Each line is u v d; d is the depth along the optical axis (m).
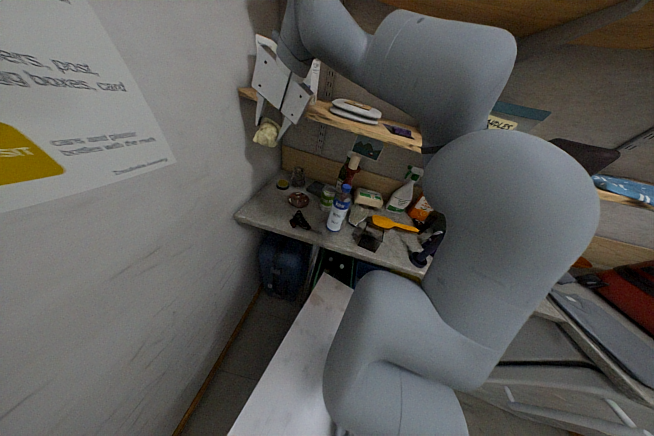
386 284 0.184
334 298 0.547
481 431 1.023
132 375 0.461
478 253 0.151
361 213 0.750
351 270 1.261
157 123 0.323
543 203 0.119
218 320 0.787
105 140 0.272
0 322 0.257
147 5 0.284
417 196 0.893
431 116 0.199
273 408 0.359
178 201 0.407
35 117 0.224
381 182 0.882
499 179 0.128
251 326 1.097
